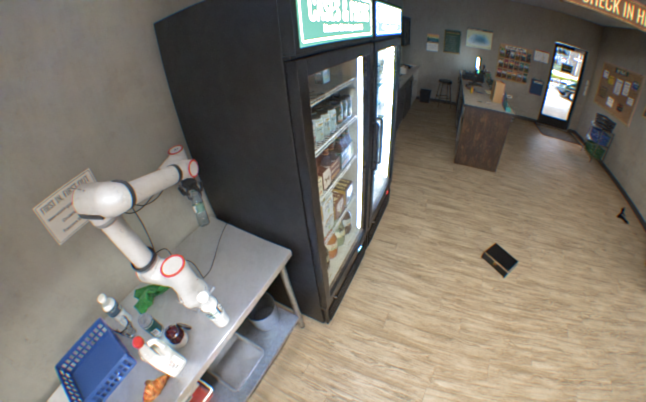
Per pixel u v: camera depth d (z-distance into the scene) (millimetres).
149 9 788
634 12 588
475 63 4838
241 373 1219
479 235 2283
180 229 1286
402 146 3912
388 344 1545
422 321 1657
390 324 1671
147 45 852
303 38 651
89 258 794
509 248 2093
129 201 617
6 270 430
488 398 1099
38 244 569
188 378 676
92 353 667
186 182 1118
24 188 505
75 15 515
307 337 1632
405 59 5579
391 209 2716
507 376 1182
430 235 2358
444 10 4476
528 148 3751
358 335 1624
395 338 1576
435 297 1808
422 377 1317
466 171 3238
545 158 3449
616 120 2701
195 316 894
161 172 788
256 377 1205
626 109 2380
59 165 632
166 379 645
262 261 1139
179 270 825
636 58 1936
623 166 2485
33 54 426
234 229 1323
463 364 1334
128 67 808
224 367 1242
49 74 509
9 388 310
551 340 1282
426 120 4815
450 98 5324
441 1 4384
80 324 732
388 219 2592
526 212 2465
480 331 1506
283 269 1225
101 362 646
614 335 1079
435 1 4444
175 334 751
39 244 573
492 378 1202
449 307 1717
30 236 536
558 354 1175
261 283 1038
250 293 996
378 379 1347
